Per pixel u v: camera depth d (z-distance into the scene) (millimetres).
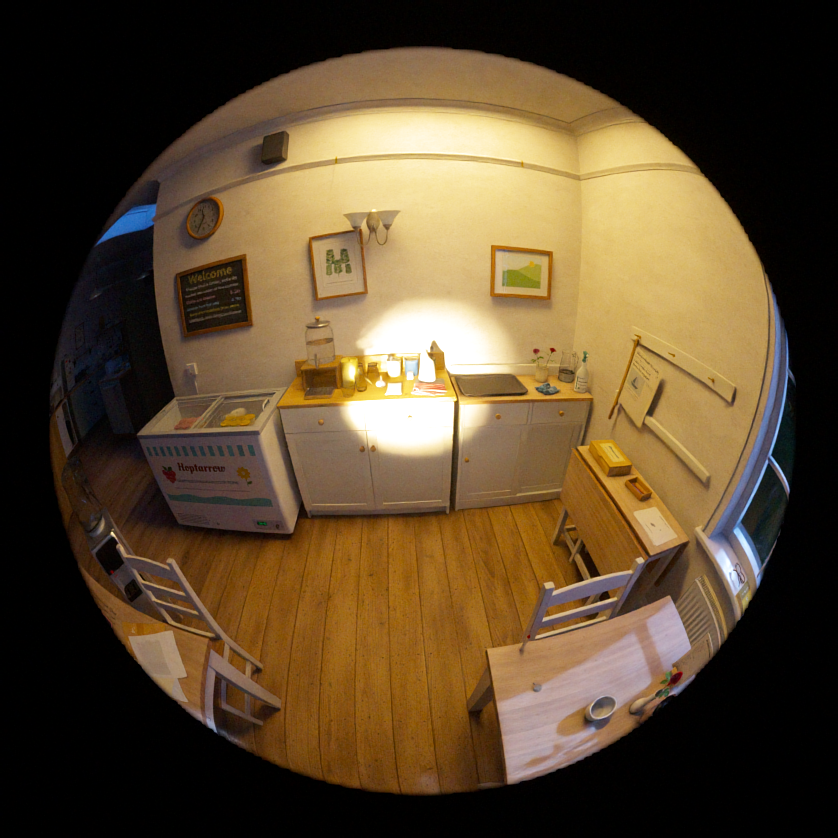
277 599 1624
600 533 1376
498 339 2179
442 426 1948
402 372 2202
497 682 670
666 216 985
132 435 3116
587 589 830
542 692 617
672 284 1110
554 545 1991
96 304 3259
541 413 2000
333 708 1063
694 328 1025
